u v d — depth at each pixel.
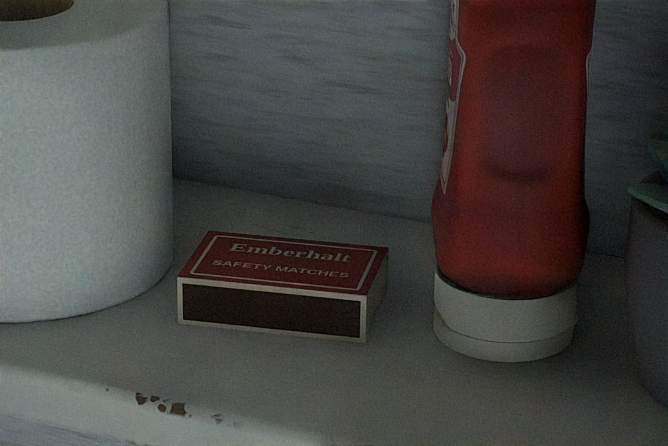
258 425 0.594
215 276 0.652
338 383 0.619
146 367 0.627
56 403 0.623
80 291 0.658
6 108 0.624
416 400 0.608
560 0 0.566
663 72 0.688
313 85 0.749
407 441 0.584
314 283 0.647
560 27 0.572
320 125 0.754
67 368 0.626
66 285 0.655
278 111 0.760
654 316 0.587
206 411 0.601
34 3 0.687
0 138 0.628
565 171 0.592
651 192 0.580
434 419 0.597
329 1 0.733
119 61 0.637
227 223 0.742
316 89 0.749
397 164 0.746
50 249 0.647
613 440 0.586
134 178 0.659
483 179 0.593
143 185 0.664
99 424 0.619
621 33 0.689
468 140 0.591
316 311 0.645
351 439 0.584
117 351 0.638
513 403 0.607
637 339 0.604
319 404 0.605
